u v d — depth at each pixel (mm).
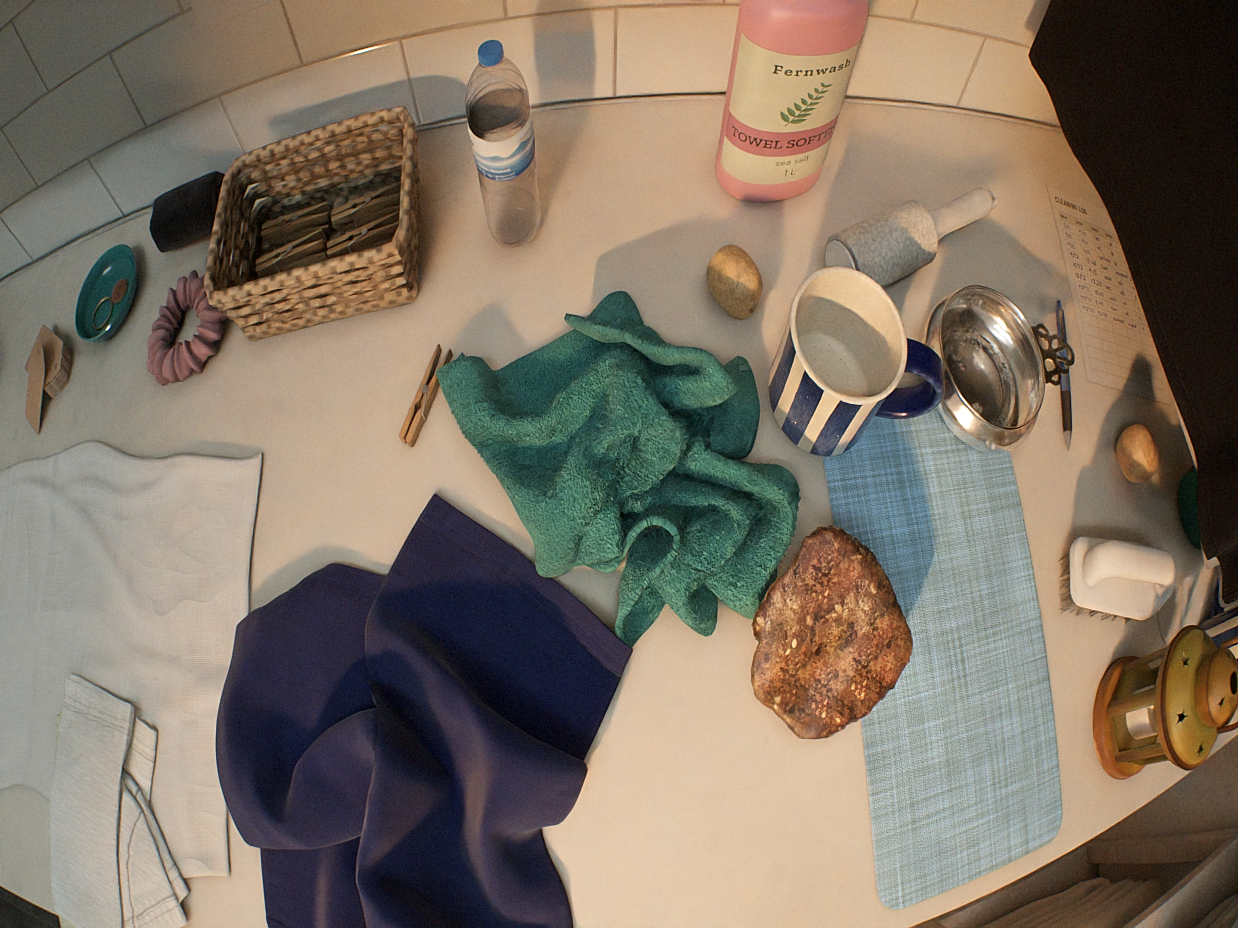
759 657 451
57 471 507
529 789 413
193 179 599
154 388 539
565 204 601
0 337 557
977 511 524
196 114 531
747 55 476
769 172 571
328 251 555
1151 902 589
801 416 502
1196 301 341
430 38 544
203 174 599
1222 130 277
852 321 523
